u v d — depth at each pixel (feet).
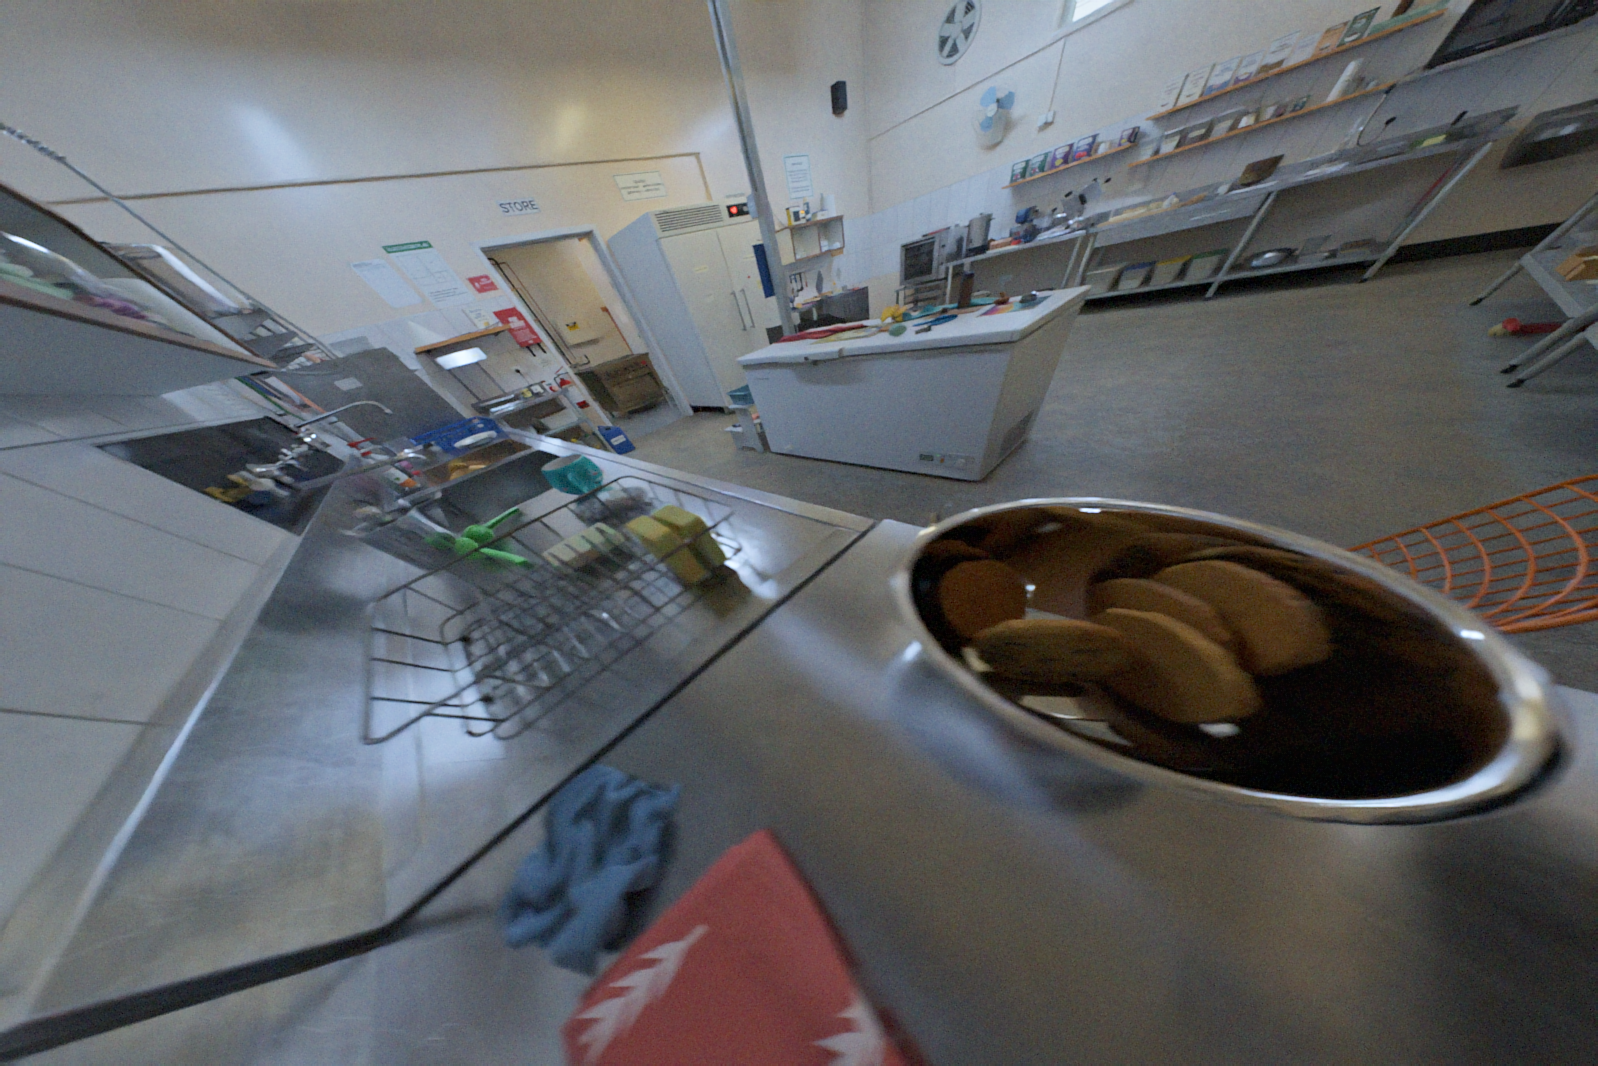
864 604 1.238
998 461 5.944
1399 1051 0.453
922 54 11.255
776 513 1.887
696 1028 0.562
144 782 0.771
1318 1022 0.480
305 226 6.676
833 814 0.786
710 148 10.338
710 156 10.431
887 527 1.549
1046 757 0.777
